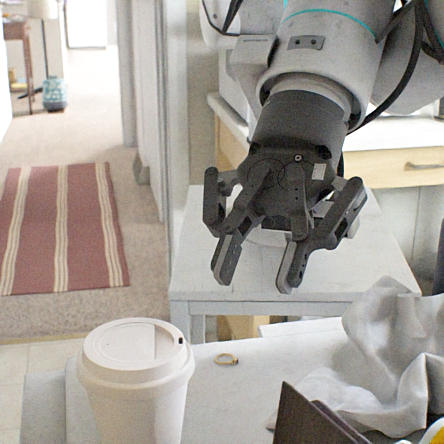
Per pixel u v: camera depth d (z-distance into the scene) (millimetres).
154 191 3795
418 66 647
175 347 536
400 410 571
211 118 2218
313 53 586
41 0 5653
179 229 2339
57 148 4677
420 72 651
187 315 975
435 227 2536
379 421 577
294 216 547
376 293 735
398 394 611
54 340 2469
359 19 611
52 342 2457
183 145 2225
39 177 4115
